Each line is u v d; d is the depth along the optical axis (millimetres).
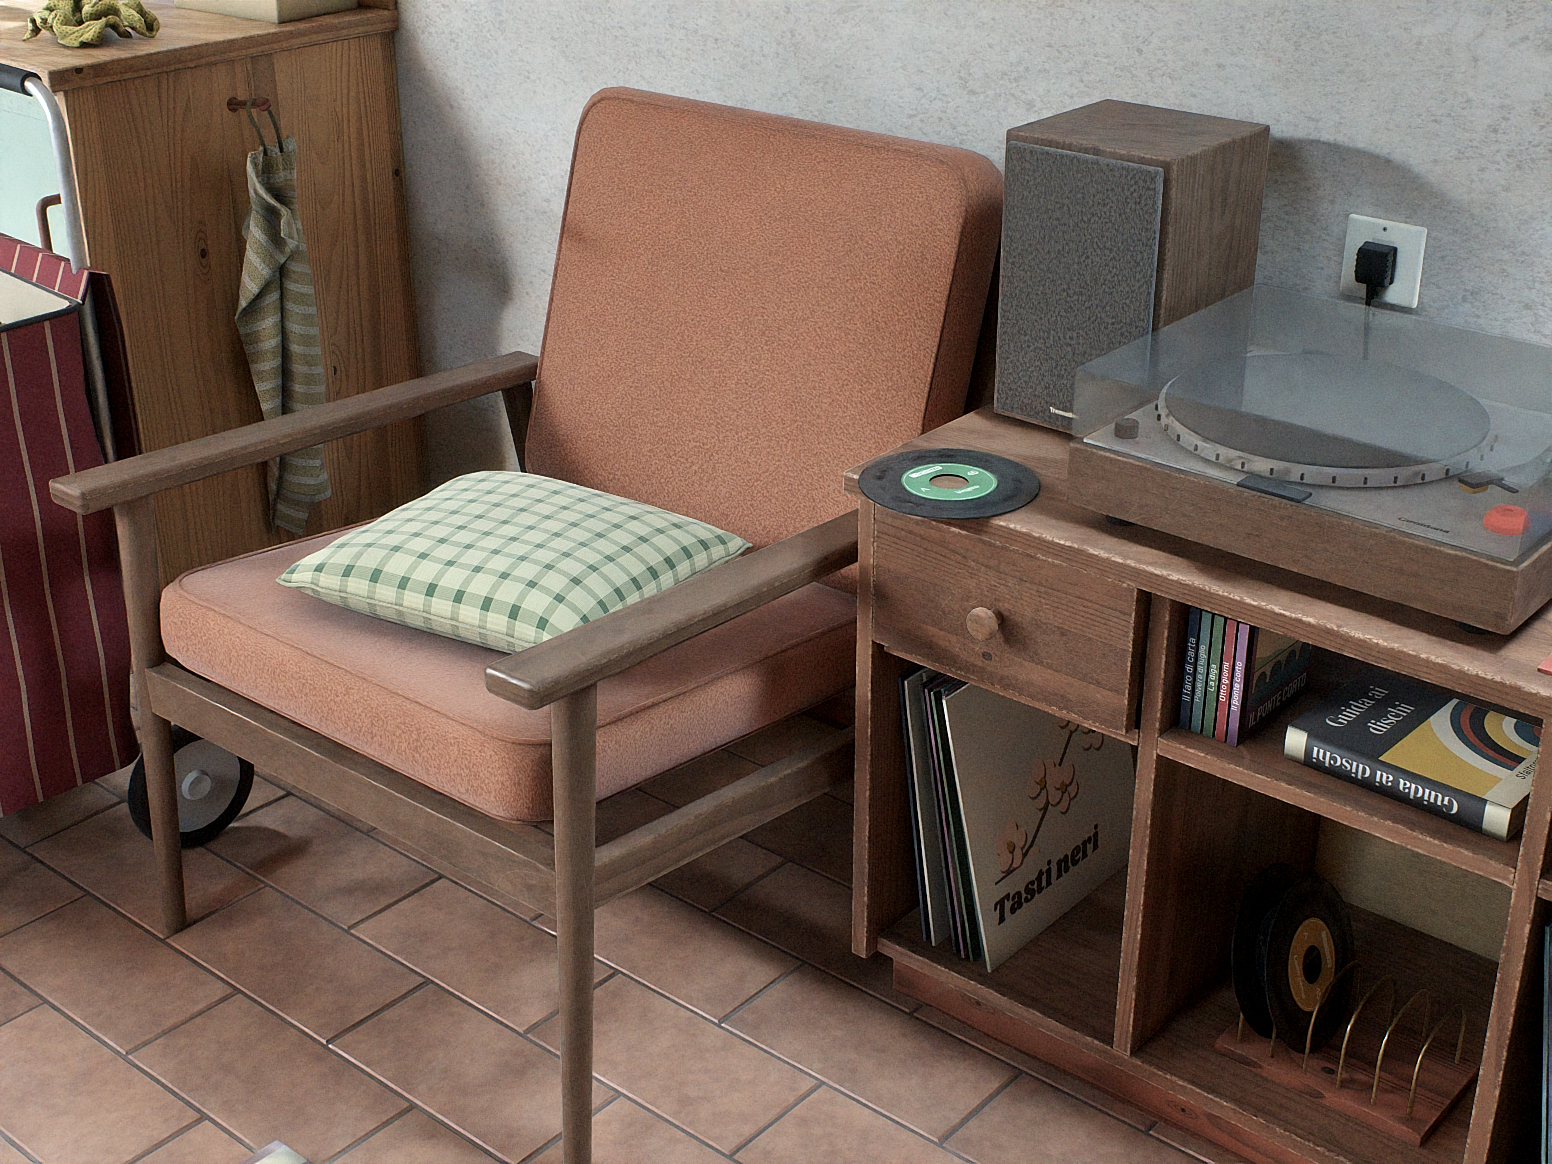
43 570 2306
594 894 1896
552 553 2057
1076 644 1877
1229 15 2096
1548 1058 1754
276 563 2238
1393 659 1654
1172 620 1835
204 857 2526
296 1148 2048
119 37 2733
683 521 2206
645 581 2082
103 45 2682
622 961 2332
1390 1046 2030
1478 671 1610
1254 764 1835
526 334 2983
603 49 2690
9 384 2210
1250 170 2000
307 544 2310
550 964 2327
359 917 2410
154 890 2461
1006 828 2167
